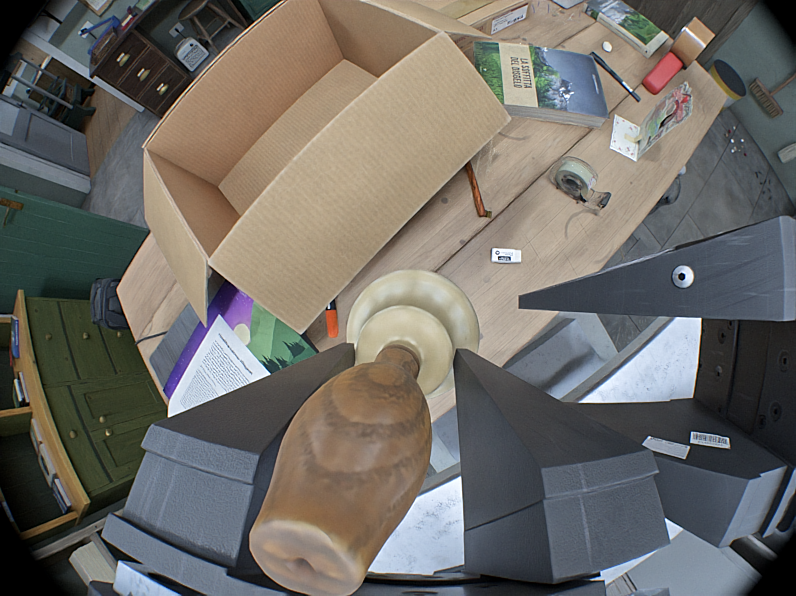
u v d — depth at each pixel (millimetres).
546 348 962
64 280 1174
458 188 444
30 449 613
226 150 467
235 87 381
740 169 1050
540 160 428
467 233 437
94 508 718
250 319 403
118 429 974
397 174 312
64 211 944
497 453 61
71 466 614
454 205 443
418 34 294
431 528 370
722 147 1080
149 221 398
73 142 1747
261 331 399
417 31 290
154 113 1603
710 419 69
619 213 402
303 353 387
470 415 92
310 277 323
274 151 497
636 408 93
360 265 335
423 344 119
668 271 62
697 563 577
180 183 361
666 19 1009
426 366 119
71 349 960
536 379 959
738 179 1052
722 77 852
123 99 1547
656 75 368
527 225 424
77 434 746
